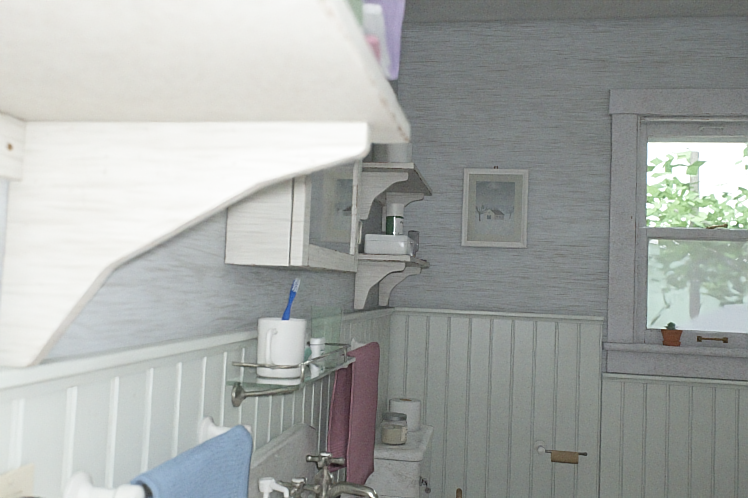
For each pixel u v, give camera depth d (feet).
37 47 1.406
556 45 9.513
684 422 8.905
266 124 1.972
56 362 2.208
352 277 7.149
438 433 9.392
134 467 2.818
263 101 1.756
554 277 9.316
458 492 8.899
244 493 3.326
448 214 9.599
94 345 2.574
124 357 2.594
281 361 3.834
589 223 9.289
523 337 9.295
